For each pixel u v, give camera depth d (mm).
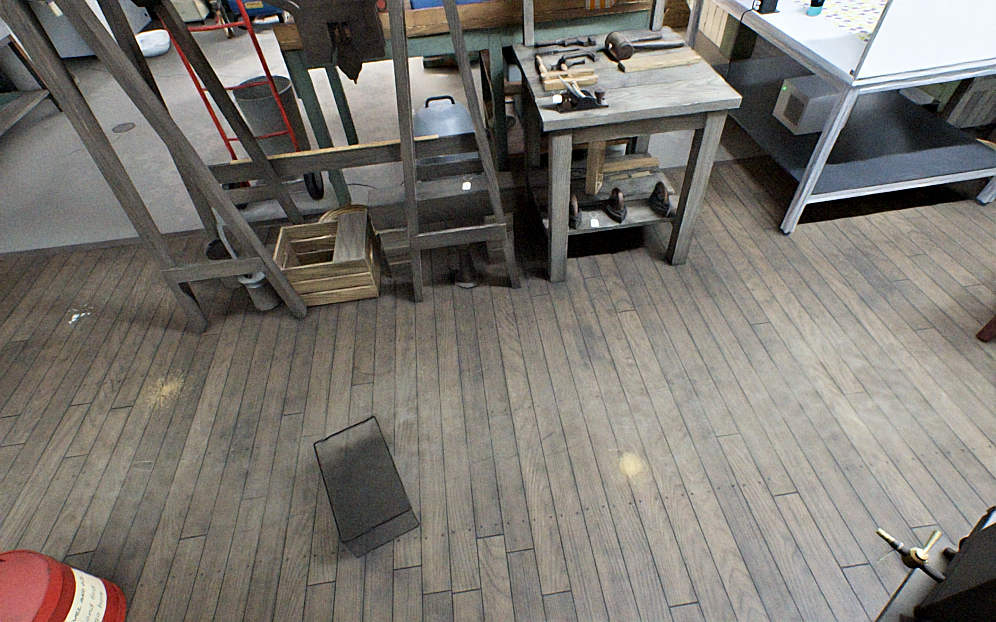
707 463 1651
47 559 1294
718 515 1537
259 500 1661
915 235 2329
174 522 1630
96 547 1593
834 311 2053
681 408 1795
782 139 2528
